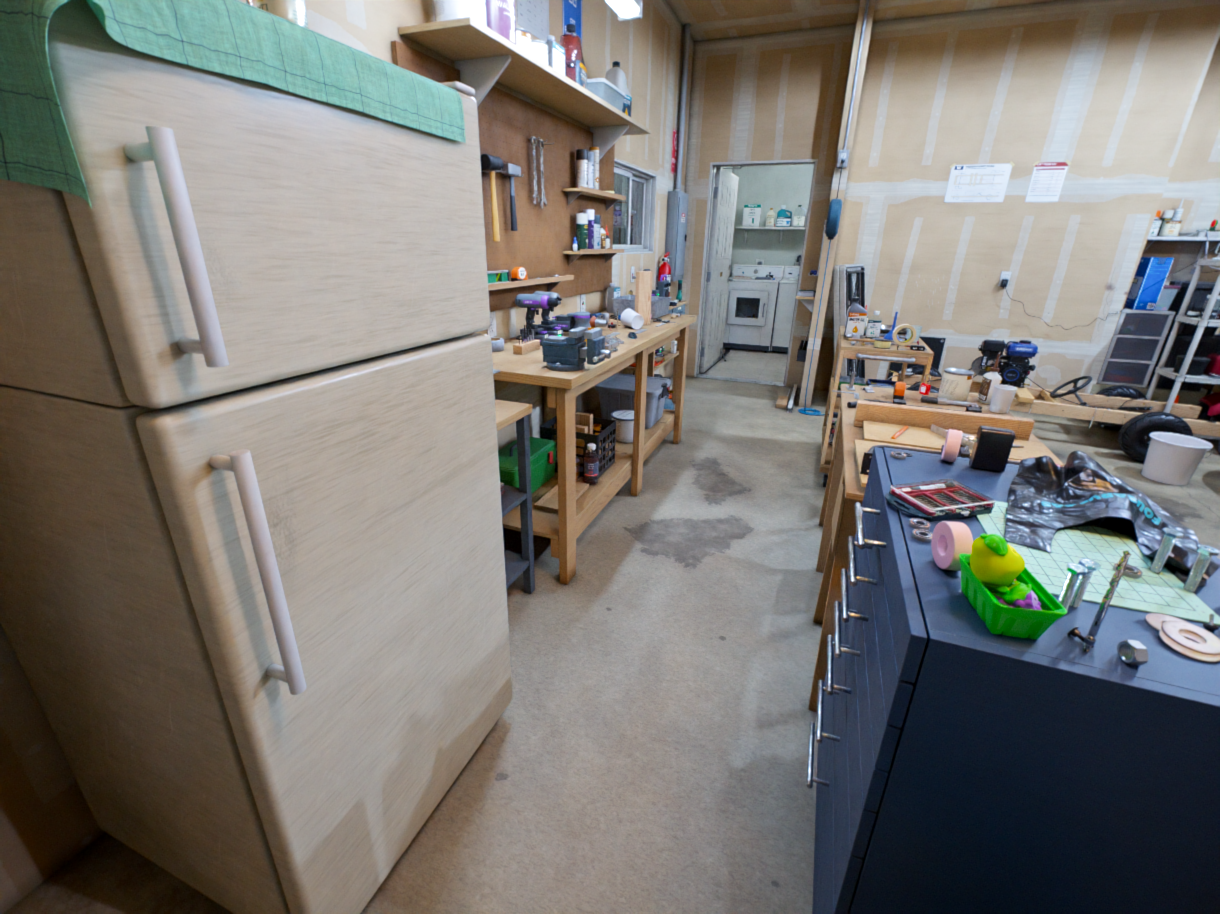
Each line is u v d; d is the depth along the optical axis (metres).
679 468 3.454
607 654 1.887
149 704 0.898
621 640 1.955
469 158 1.057
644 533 2.676
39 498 0.795
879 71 4.391
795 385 5.342
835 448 2.303
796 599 2.198
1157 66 3.814
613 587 2.254
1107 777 0.618
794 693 1.737
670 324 3.202
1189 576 0.729
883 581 0.880
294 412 0.780
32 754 1.148
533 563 2.178
